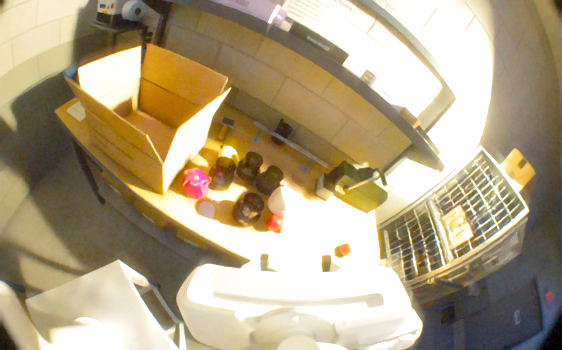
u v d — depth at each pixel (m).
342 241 0.756
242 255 0.522
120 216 1.016
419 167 0.984
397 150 0.962
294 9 0.638
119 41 0.839
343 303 0.110
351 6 0.569
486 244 0.458
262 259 0.190
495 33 0.304
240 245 0.542
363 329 0.080
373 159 1.044
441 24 0.465
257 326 0.094
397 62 0.677
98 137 0.412
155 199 0.489
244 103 1.017
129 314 0.229
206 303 0.105
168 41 0.832
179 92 0.595
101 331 0.147
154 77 0.566
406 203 1.192
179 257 1.099
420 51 0.572
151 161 0.412
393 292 0.107
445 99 0.686
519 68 0.300
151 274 0.906
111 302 0.220
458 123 0.727
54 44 0.356
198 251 1.044
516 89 0.388
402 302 0.093
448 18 0.426
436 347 1.166
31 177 0.503
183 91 0.592
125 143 0.393
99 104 0.253
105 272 0.257
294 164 0.952
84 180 0.951
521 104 0.407
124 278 0.281
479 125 0.667
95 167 1.077
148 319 0.249
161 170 0.426
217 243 0.509
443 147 0.849
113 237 0.892
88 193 0.927
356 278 0.136
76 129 0.420
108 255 0.792
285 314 0.091
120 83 0.471
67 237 0.629
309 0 0.597
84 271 0.598
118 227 0.959
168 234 1.008
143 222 0.957
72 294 0.156
